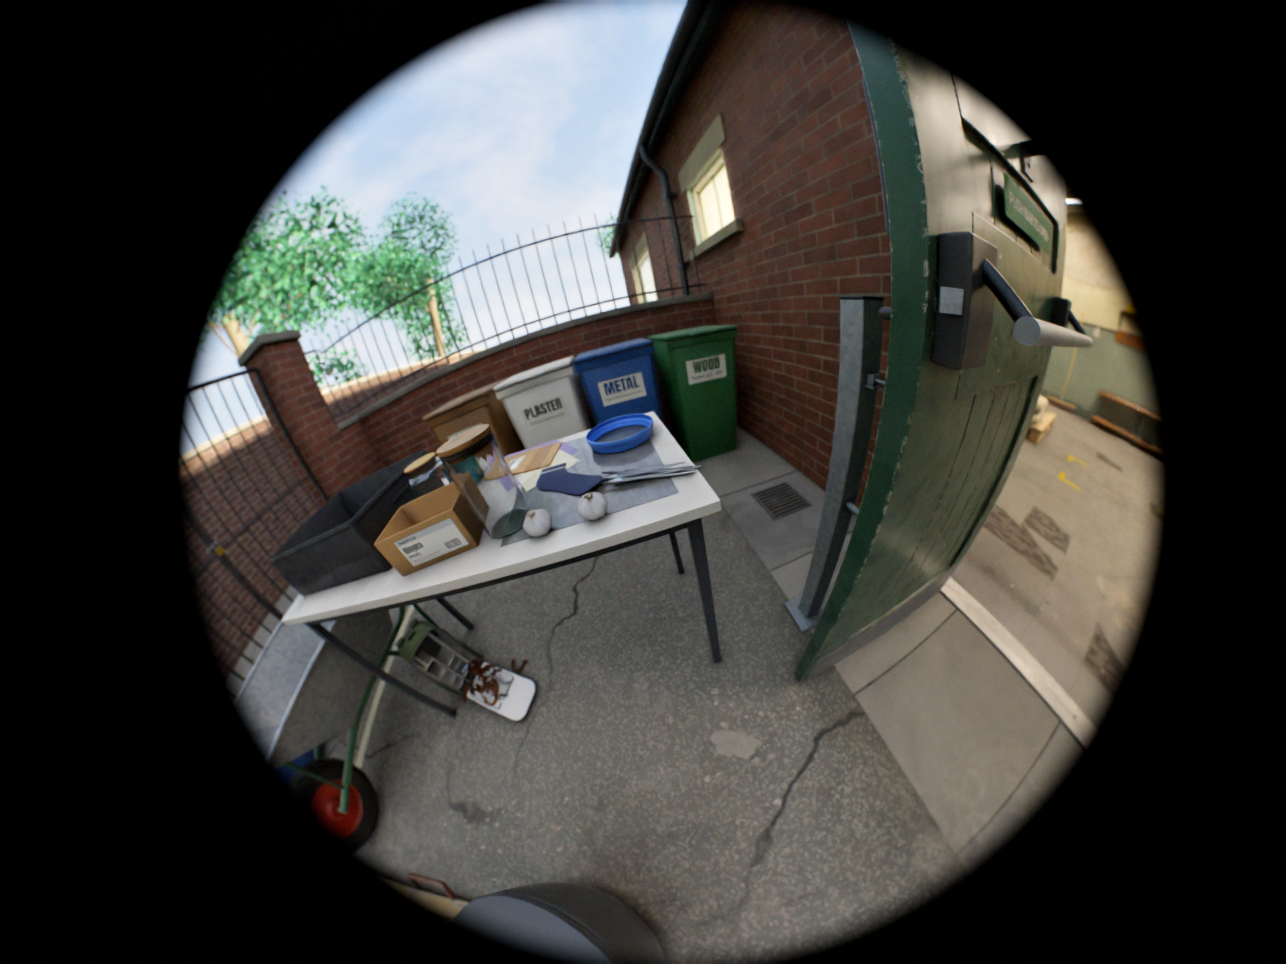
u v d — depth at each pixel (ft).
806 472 5.333
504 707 2.430
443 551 1.328
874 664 2.252
